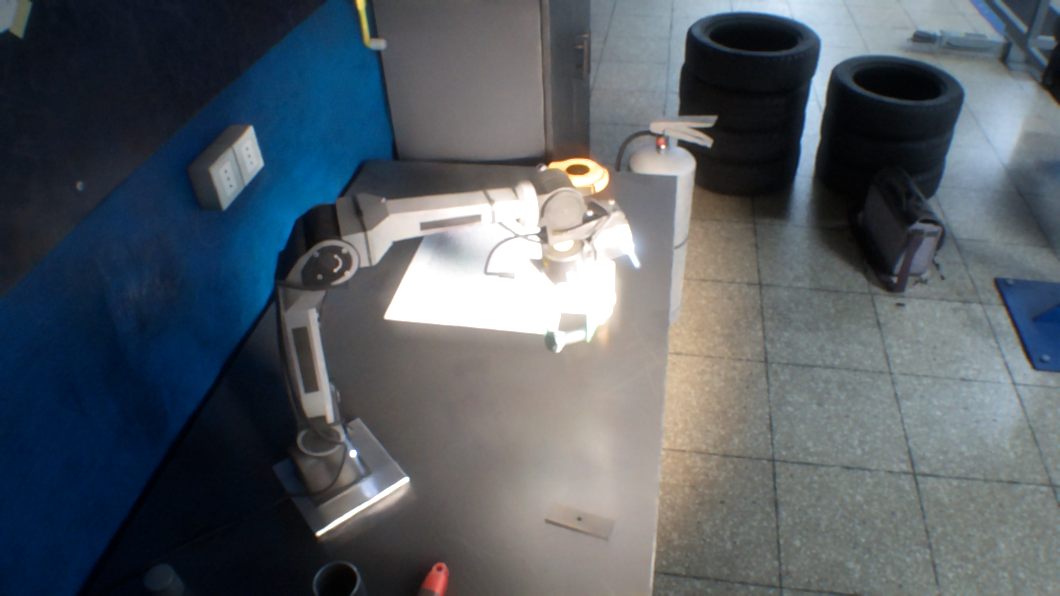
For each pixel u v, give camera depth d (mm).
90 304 949
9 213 782
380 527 1010
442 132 1931
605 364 1228
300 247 794
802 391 2256
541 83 1787
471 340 1290
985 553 1788
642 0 5076
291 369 901
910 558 1799
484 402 1178
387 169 1761
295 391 837
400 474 1064
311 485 1011
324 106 1584
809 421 2164
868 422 2145
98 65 895
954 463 2009
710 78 2839
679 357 2400
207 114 1170
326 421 942
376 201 829
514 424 1140
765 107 2813
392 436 1134
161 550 993
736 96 2815
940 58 4153
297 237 810
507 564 958
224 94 1211
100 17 887
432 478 1070
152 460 1104
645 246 1470
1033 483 1933
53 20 812
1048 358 2254
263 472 1092
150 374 1087
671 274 1399
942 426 2112
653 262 1430
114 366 1006
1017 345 2344
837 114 2908
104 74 907
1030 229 2831
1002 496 1912
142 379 1069
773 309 2551
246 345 1311
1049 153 3282
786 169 3044
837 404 2206
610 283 962
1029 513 1863
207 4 1105
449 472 1077
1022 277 2607
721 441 2129
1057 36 1851
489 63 1778
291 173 1469
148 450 1093
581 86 2399
